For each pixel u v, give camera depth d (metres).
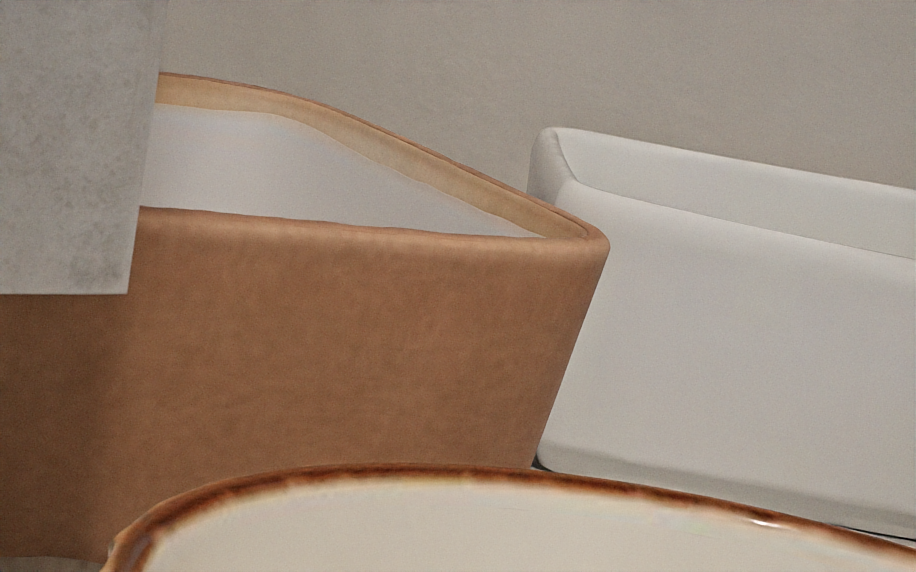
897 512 0.413
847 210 0.473
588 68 0.614
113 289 0.240
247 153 0.409
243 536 0.272
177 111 0.405
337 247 0.314
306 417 0.320
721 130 0.599
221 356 0.311
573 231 0.349
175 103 0.405
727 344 0.405
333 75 0.647
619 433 0.409
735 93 0.597
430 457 0.332
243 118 0.408
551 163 0.429
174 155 0.406
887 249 0.474
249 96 0.408
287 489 0.279
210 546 0.266
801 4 0.588
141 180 0.239
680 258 0.402
